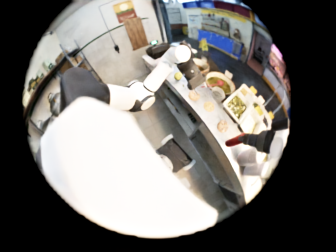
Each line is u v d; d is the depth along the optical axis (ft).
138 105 1.065
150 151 0.219
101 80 6.338
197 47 10.495
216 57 8.091
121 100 0.808
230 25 4.692
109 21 3.139
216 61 7.546
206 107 1.752
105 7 1.935
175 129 4.550
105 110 0.250
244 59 6.557
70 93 0.275
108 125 0.210
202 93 2.031
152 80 1.136
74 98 0.289
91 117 0.189
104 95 0.508
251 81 4.903
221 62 7.328
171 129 4.600
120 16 3.179
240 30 3.781
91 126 0.168
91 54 4.372
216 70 4.574
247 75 5.462
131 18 3.663
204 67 3.543
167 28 5.252
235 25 3.873
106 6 1.896
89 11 1.460
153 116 5.305
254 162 0.410
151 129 4.842
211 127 1.508
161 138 4.423
